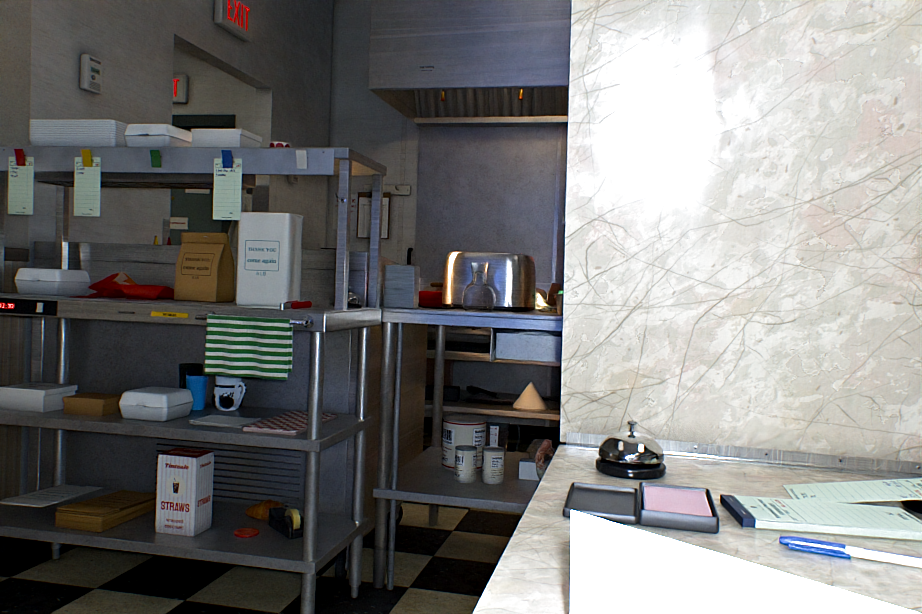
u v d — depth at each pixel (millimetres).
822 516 769
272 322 1974
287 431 2096
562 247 4926
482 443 2799
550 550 663
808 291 996
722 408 1052
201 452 2274
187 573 2576
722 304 1023
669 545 382
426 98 4966
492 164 5018
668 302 1039
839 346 1001
